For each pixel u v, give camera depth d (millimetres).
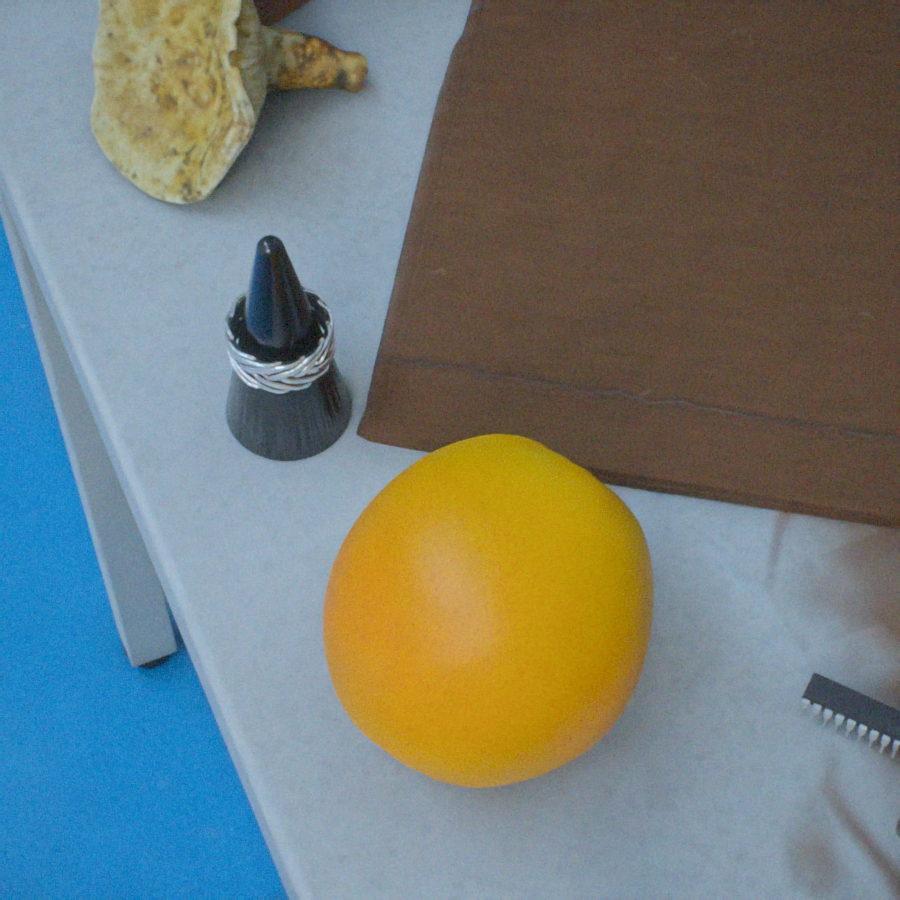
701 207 502
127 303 491
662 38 533
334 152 517
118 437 470
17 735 1260
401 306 485
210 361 482
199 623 444
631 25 536
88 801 1236
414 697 381
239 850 1220
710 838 418
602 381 474
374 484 464
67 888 1206
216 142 493
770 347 479
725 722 432
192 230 503
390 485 400
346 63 518
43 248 500
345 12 544
